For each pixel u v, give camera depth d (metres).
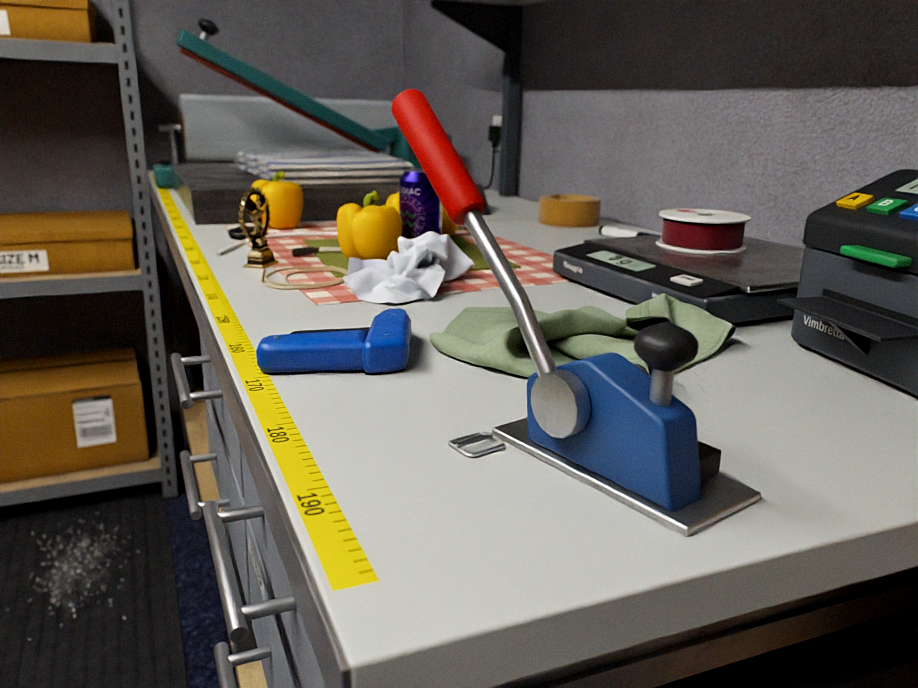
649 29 1.376
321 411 0.562
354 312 0.823
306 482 0.457
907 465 0.501
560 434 0.461
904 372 0.616
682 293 0.793
